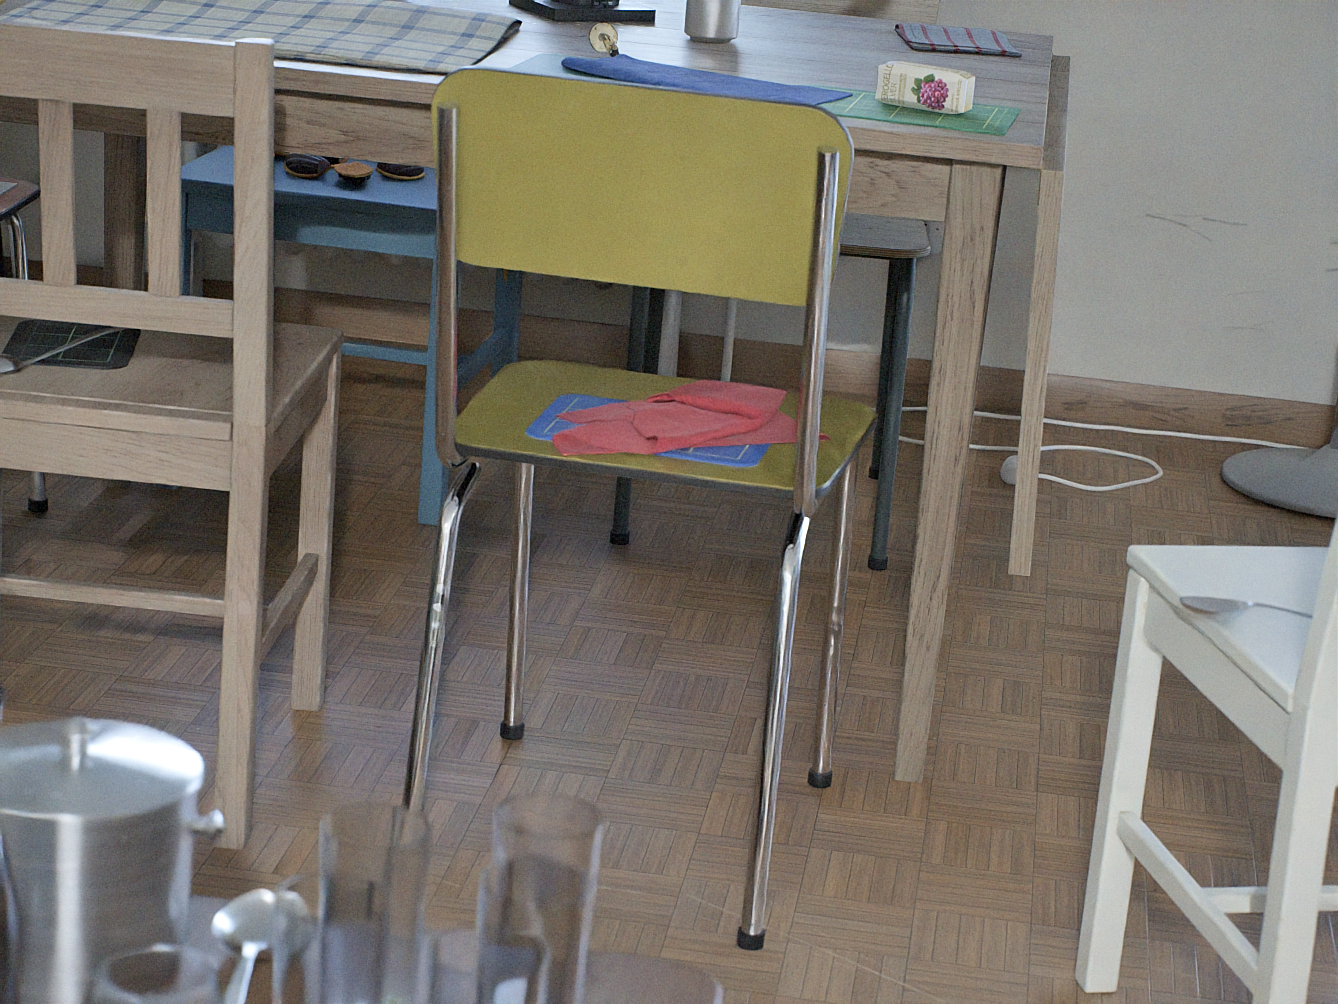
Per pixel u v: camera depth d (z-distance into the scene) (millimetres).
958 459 3280
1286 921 2485
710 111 2746
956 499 3295
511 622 3374
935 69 3250
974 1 4824
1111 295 4931
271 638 3160
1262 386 4940
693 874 3113
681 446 2991
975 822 3306
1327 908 2729
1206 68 4805
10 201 3847
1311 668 2432
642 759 3402
